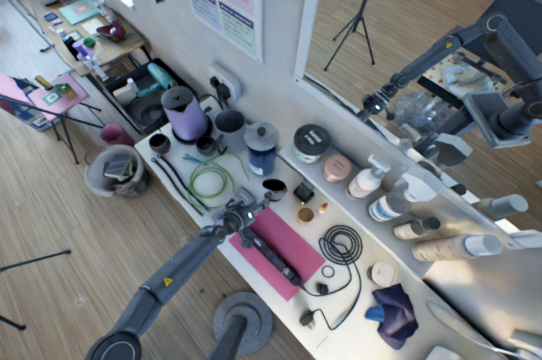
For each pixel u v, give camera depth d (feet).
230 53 2.515
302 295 2.520
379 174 1.622
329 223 2.850
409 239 1.880
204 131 3.245
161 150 3.043
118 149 5.388
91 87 7.247
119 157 5.225
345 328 2.382
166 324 4.585
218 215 2.800
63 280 4.909
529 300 1.585
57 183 5.869
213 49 2.753
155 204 5.640
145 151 3.273
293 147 2.242
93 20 4.919
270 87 2.383
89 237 5.302
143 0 3.358
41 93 5.163
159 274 1.474
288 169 3.151
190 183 3.037
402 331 2.316
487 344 2.295
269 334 4.393
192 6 2.347
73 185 5.846
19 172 6.003
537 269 1.372
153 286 1.363
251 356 4.362
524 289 1.557
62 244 5.230
